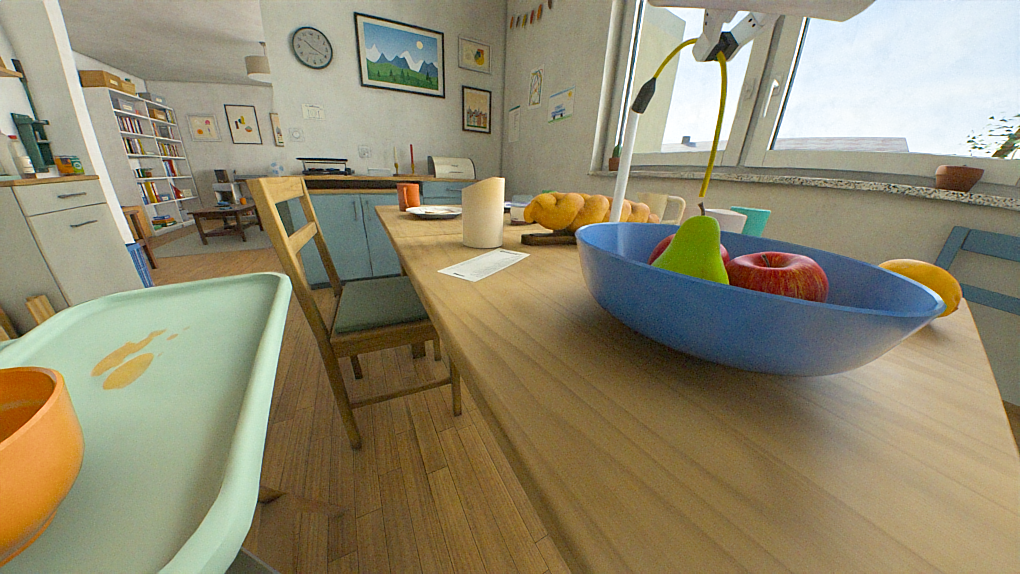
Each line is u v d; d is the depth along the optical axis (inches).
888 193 27.86
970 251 21.97
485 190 17.85
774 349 5.12
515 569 23.81
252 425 5.66
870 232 29.85
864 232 30.34
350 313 31.23
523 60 86.08
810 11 6.77
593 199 20.72
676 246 7.97
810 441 5.26
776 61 36.46
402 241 20.59
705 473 4.67
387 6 74.24
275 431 35.62
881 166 29.51
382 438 36.08
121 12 79.73
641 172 55.52
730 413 6.01
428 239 21.57
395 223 28.14
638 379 7.06
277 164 205.74
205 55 127.34
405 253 17.47
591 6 59.62
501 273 14.57
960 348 8.78
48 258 38.80
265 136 195.44
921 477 4.30
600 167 70.61
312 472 30.95
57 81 47.09
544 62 77.45
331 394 42.79
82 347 8.08
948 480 4.16
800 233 36.13
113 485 4.41
